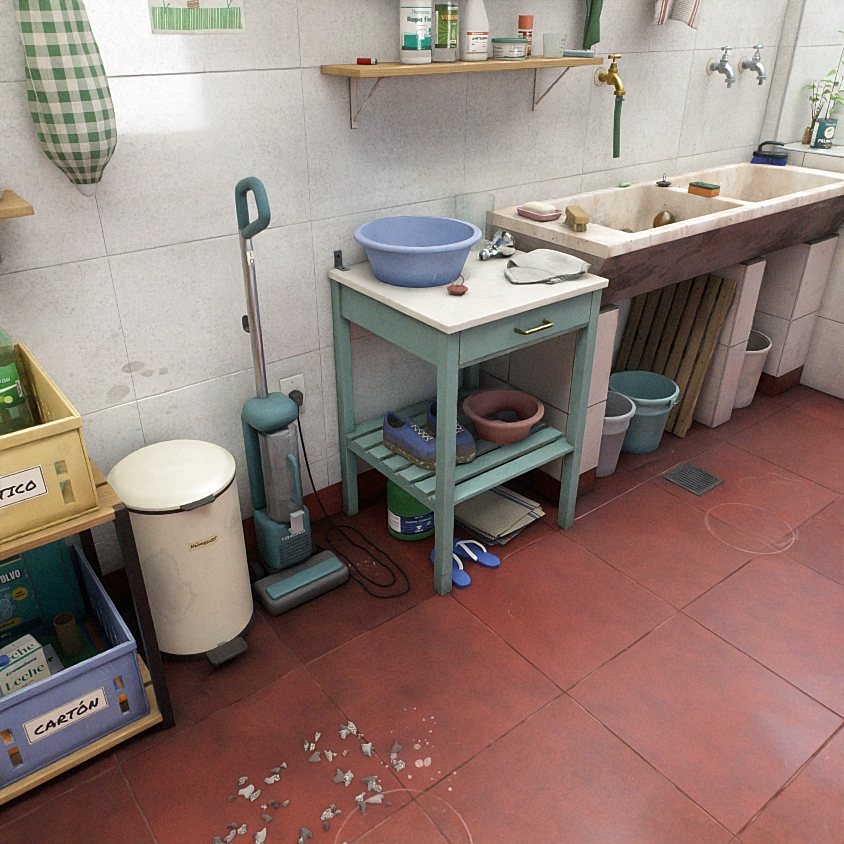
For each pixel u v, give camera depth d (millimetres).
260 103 1756
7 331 1608
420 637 1944
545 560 2216
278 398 1912
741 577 2154
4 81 1437
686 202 2565
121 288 1722
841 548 2272
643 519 2396
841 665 1868
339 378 2179
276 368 2065
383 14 1860
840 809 1532
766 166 2996
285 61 1754
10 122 1466
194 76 1643
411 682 1814
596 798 1551
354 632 1958
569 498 2291
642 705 1758
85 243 1637
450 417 1819
